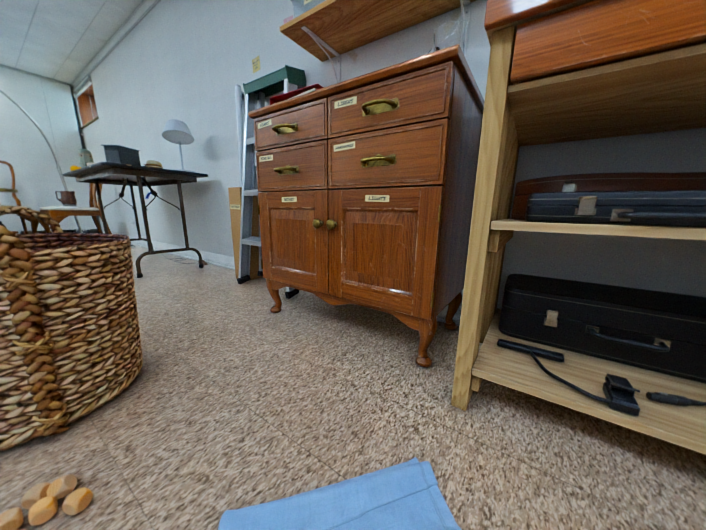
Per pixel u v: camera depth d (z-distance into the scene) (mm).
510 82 512
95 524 397
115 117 3021
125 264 672
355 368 806
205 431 566
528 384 562
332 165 859
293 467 491
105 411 615
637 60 398
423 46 1040
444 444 547
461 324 609
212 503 429
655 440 569
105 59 2900
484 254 556
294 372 779
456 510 426
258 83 1408
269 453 519
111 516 407
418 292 761
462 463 507
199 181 2194
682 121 621
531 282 816
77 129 3760
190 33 1914
